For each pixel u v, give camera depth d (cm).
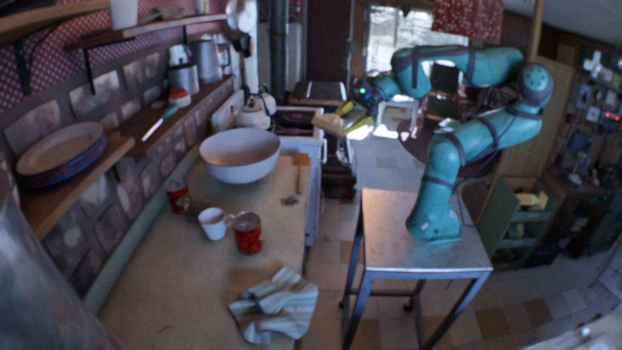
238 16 156.8
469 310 151.9
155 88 95.7
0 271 7.6
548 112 138.2
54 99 48.5
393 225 97.6
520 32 385.7
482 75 67.7
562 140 144.5
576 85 121.0
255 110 157.5
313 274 185.7
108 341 17.9
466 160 68.8
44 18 24.8
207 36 138.1
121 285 70.6
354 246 130.1
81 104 58.2
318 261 195.9
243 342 60.7
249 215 86.9
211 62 109.7
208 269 80.4
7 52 31.4
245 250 85.0
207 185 118.6
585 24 194.1
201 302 69.9
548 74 50.4
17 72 35.6
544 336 120.2
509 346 122.3
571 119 131.0
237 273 79.9
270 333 63.3
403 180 286.1
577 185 132.1
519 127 60.7
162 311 65.5
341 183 251.1
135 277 74.1
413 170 303.4
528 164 159.2
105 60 66.2
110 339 18.9
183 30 109.8
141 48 83.6
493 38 110.9
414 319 151.8
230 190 116.0
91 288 59.4
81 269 57.7
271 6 204.1
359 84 87.4
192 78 96.6
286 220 101.2
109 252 71.4
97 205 67.1
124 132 70.9
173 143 115.5
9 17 18.3
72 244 55.3
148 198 95.7
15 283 8.5
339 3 406.0
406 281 178.2
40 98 43.9
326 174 250.1
